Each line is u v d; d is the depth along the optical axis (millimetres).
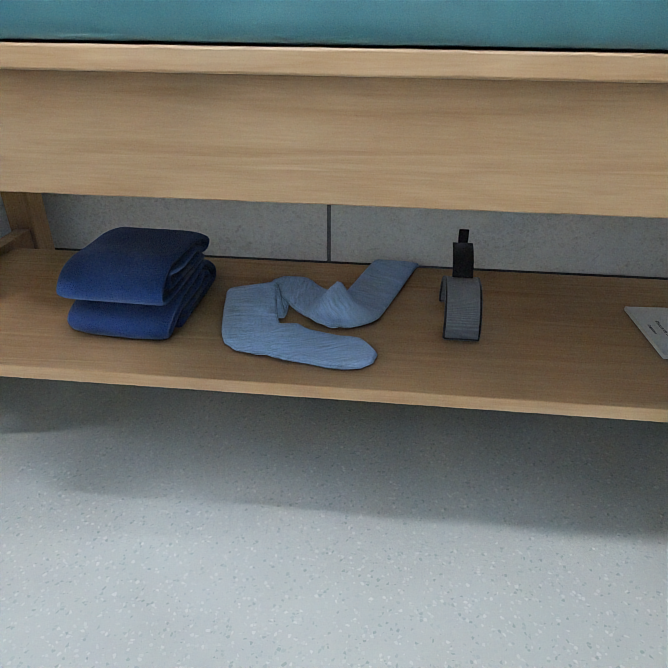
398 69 443
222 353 825
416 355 825
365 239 1288
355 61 443
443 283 939
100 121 511
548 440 1027
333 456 987
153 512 878
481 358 819
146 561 802
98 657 686
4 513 874
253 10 432
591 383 768
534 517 875
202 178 527
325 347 826
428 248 1283
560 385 764
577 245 1245
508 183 501
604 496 913
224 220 1300
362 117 486
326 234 1291
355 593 762
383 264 1079
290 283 1006
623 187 493
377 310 922
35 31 456
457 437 1032
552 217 1220
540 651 696
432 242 1275
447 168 500
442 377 778
